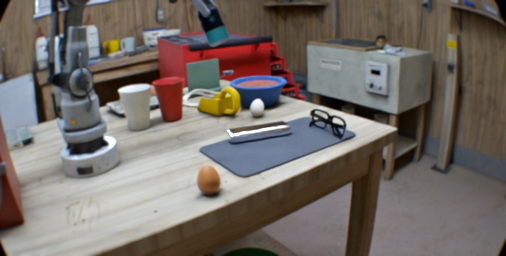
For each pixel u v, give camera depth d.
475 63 2.169
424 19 2.439
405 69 2.119
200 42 1.649
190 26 3.113
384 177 2.393
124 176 0.756
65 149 0.788
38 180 0.737
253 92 1.132
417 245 1.687
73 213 0.611
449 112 2.272
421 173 2.421
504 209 1.775
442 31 2.338
